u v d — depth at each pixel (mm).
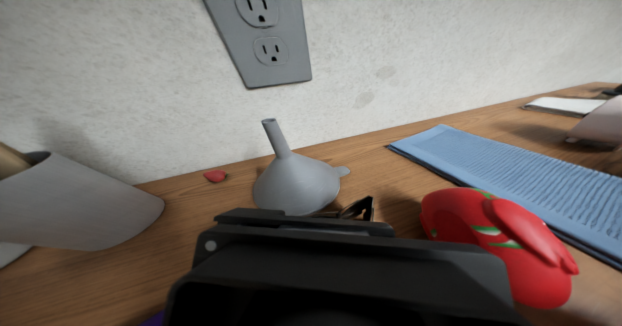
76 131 161
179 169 236
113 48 128
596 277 107
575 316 93
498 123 301
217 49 148
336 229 68
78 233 126
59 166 116
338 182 192
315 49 175
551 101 345
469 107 366
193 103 176
